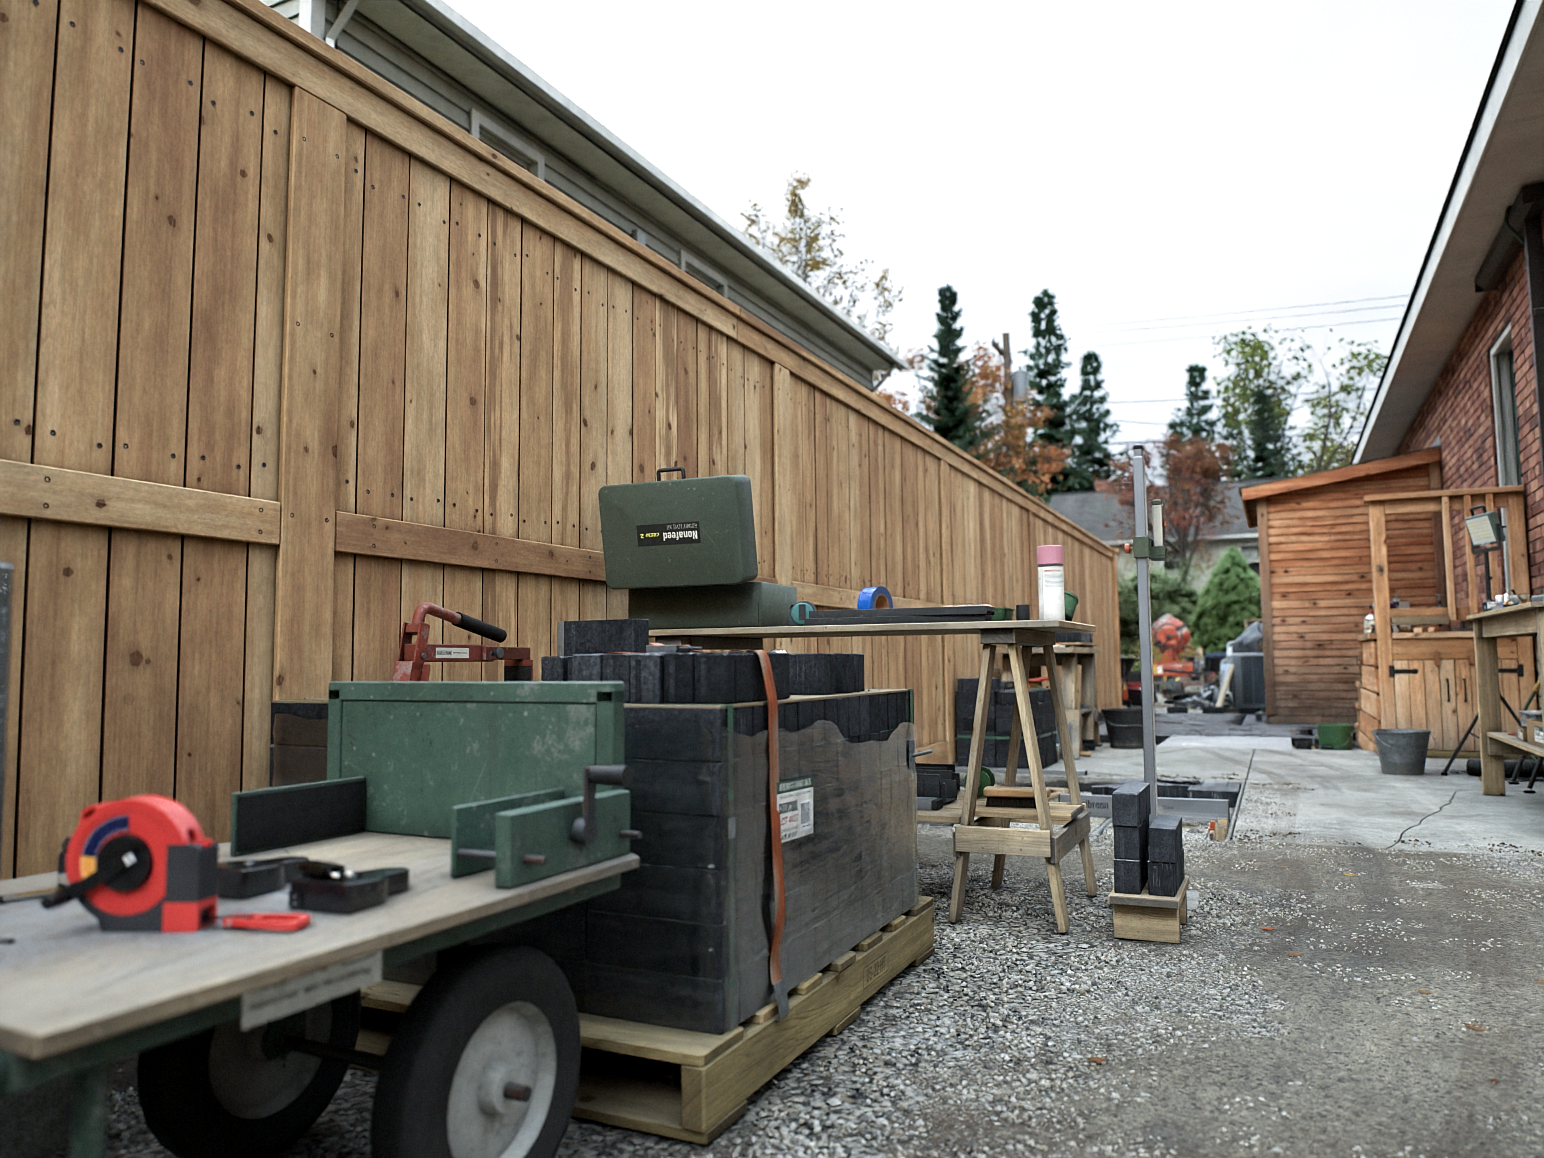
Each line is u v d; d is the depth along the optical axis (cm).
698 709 161.3
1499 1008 199.1
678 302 370.2
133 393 191.8
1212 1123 152.3
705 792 159.8
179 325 200.6
